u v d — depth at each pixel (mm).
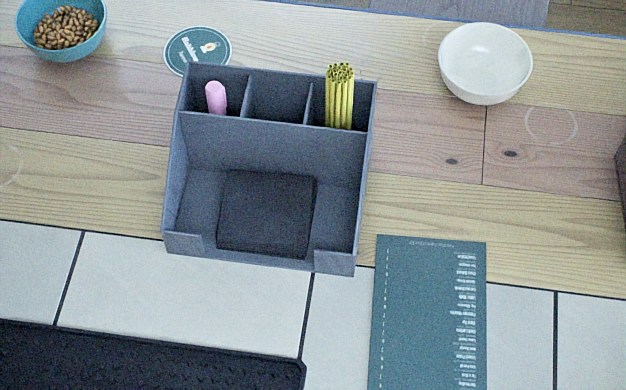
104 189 1215
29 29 1324
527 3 1772
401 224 1187
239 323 1116
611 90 1299
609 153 1243
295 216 1149
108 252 1167
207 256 1157
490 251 1166
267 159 1176
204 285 1142
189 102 1170
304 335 1108
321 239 1170
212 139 1155
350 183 1196
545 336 1106
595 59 1328
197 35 1350
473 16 1755
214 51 1335
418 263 1154
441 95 1296
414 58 1330
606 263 1157
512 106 1284
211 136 1149
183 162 1178
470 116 1276
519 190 1213
